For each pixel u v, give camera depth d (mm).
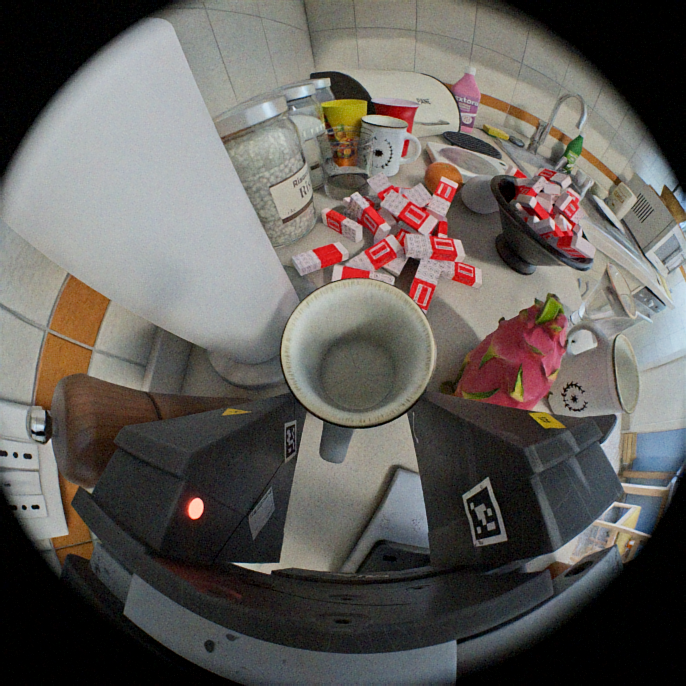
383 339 163
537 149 357
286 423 78
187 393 195
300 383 97
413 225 189
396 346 147
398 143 229
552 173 138
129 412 52
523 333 104
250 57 128
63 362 66
